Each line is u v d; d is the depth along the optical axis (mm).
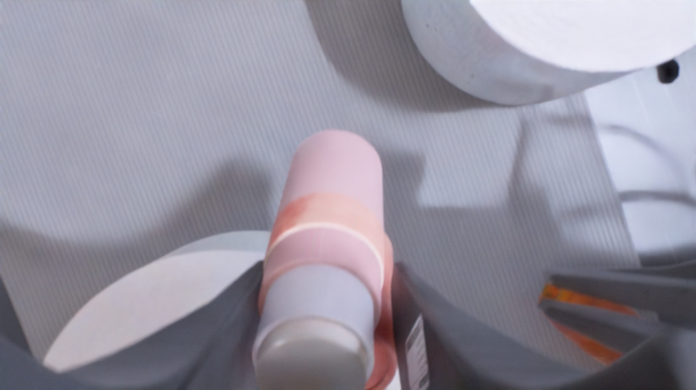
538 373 72
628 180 271
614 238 269
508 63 189
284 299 106
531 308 271
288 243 120
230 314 102
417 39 254
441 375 91
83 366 74
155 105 264
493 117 265
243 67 263
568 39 169
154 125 265
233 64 263
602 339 127
